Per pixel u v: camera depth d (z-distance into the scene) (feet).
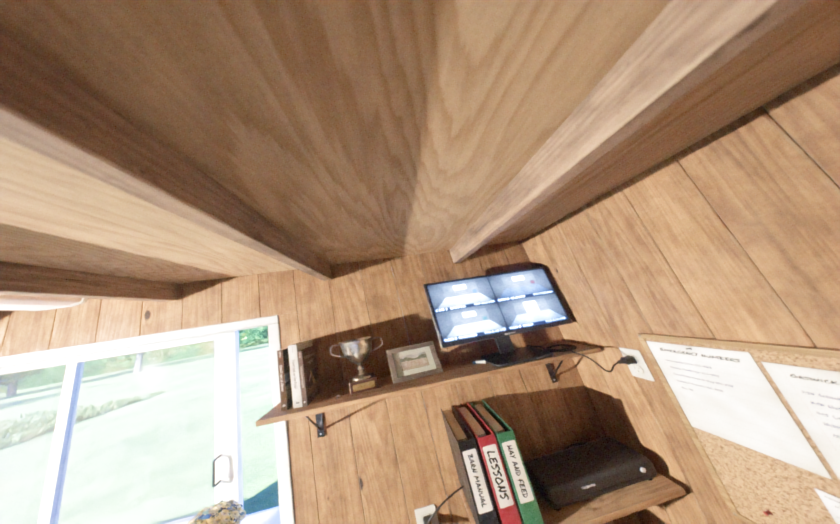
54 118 0.649
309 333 3.244
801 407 1.486
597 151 1.170
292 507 2.616
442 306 3.123
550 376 3.369
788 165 1.370
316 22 0.685
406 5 0.680
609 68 0.993
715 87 1.201
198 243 2.060
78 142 0.692
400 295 3.553
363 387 2.652
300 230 2.136
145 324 3.076
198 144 1.039
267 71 0.793
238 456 3.282
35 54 0.640
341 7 0.662
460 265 3.821
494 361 2.898
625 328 2.579
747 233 1.579
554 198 2.361
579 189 2.235
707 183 1.710
